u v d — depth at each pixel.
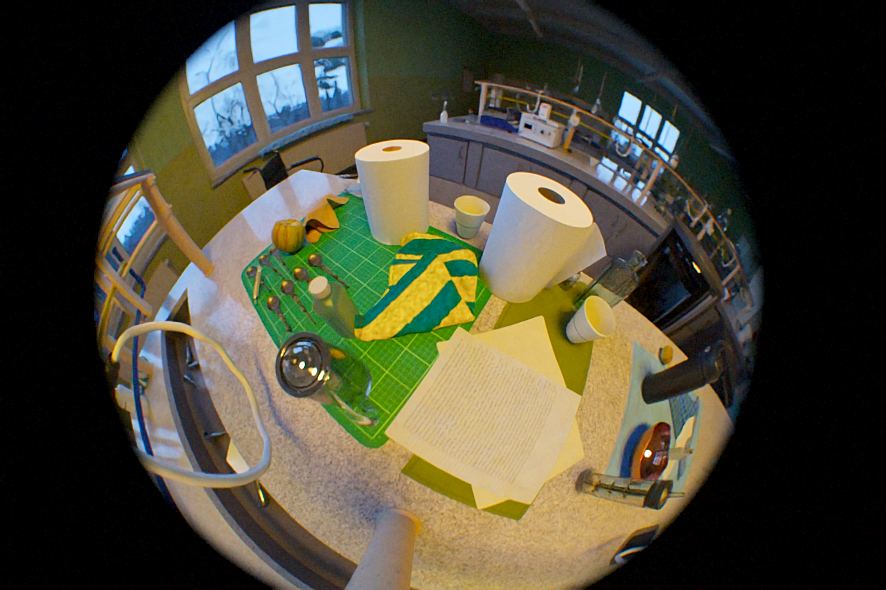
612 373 0.273
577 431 0.224
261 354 0.294
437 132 1.358
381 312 0.339
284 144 1.377
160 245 0.606
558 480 0.179
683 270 0.372
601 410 0.237
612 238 1.127
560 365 0.294
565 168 1.019
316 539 0.139
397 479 0.202
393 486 0.195
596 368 0.284
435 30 1.393
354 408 0.259
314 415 0.248
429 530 0.148
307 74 1.070
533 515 0.147
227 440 0.234
